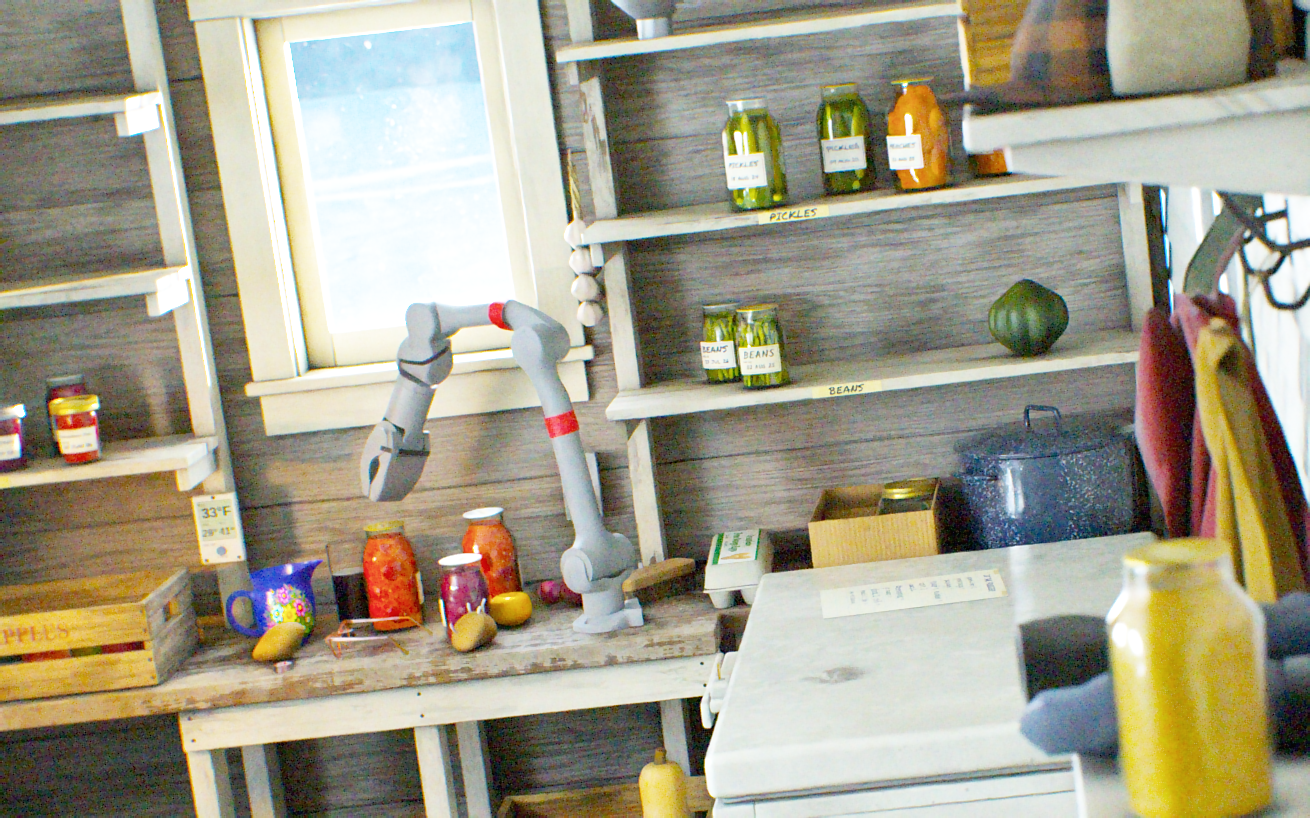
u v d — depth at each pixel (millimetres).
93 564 5466
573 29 5156
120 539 5455
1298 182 2419
